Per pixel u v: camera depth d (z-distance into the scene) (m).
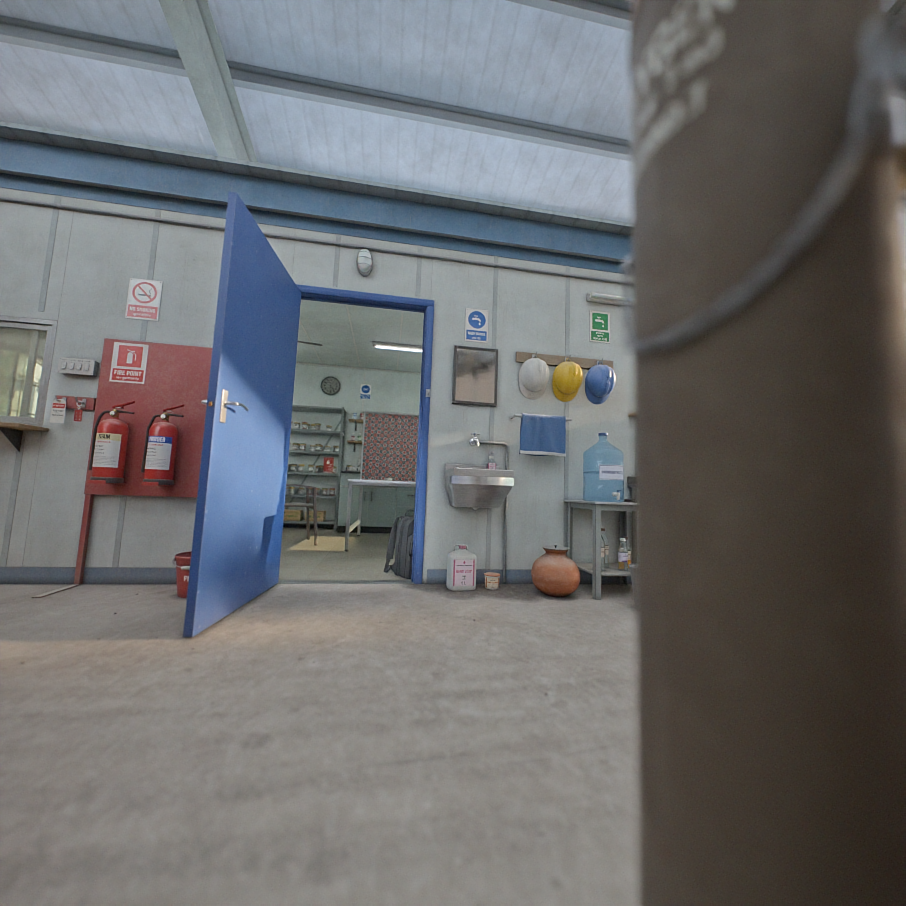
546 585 2.415
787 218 0.328
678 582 0.360
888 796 0.273
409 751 0.969
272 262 2.220
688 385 0.366
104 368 2.452
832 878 0.275
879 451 0.298
